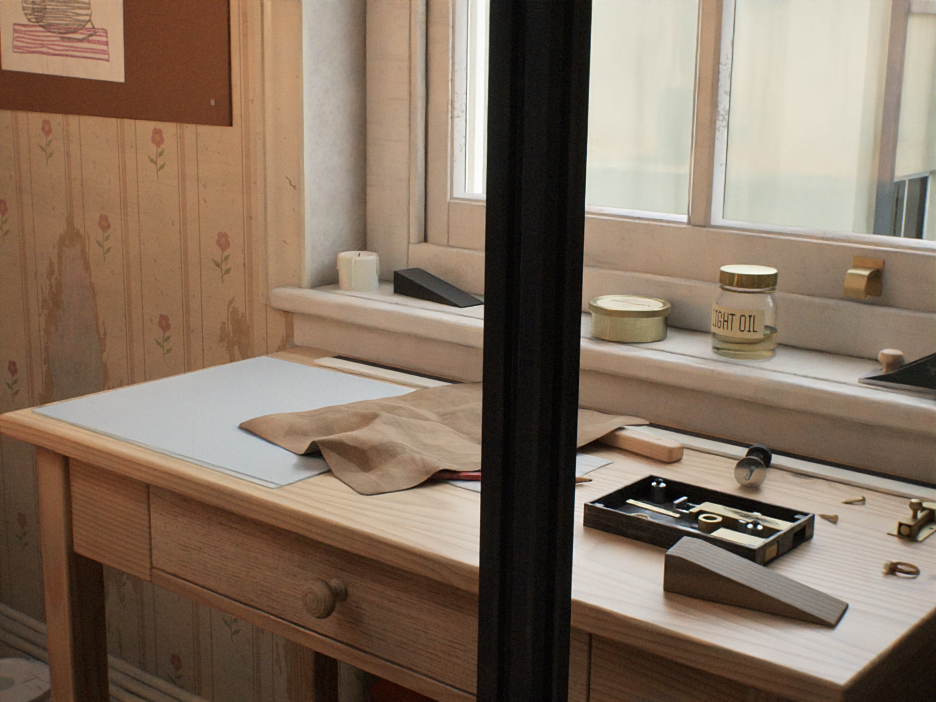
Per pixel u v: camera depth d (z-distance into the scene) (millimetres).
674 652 899
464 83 1711
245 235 1802
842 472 1220
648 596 954
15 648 2326
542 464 365
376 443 1225
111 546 1346
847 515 1124
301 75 1671
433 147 1735
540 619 376
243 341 1840
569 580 384
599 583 975
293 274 1740
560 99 345
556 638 385
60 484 1372
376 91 1748
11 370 2221
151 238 1930
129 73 1890
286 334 1783
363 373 1566
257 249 1791
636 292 1549
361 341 1677
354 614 1135
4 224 2163
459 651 1065
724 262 1497
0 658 2355
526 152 347
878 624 913
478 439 1312
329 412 1350
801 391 1282
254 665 1943
